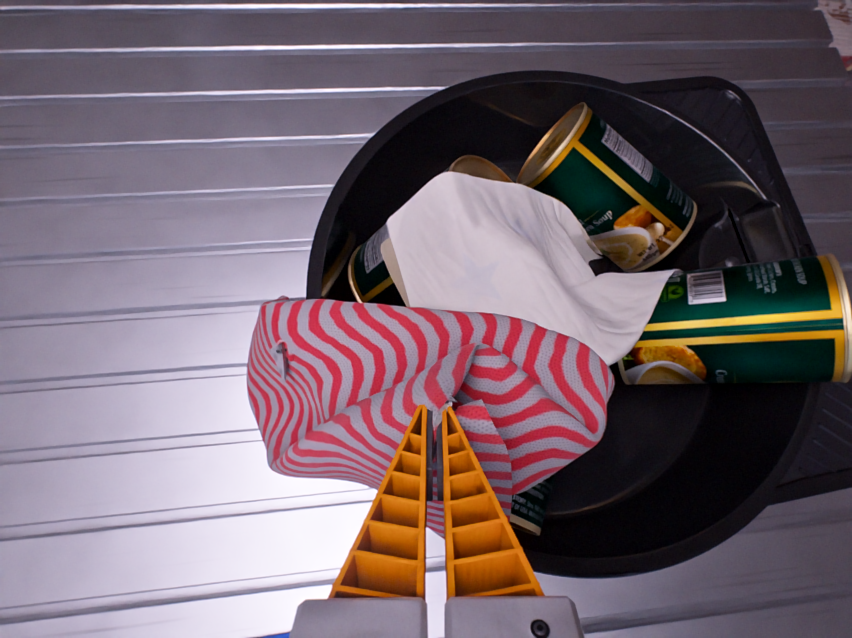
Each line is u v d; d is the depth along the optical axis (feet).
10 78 1.502
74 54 1.563
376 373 0.952
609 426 1.329
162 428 1.248
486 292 0.963
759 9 1.863
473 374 0.760
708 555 1.262
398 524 0.451
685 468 1.240
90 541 1.163
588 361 0.858
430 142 1.301
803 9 1.883
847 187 1.628
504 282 0.947
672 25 1.773
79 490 1.192
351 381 0.954
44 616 1.122
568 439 0.771
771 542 1.283
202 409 1.268
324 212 1.082
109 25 1.585
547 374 0.857
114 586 1.141
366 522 0.413
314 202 1.462
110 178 1.433
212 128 1.506
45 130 1.461
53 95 1.497
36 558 1.145
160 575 1.154
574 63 1.688
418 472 0.500
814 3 1.864
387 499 0.440
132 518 1.219
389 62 1.629
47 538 1.158
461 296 0.991
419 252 1.028
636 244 1.266
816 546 1.289
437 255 0.997
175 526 1.186
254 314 1.350
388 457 0.713
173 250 1.403
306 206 1.456
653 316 1.031
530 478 0.800
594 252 1.395
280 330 0.977
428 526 0.907
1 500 1.173
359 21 1.668
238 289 1.367
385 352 0.945
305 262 1.405
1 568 1.134
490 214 0.979
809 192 1.610
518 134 1.414
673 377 1.059
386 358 0.947
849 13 3.523
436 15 1.702
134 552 1.164
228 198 1.486
